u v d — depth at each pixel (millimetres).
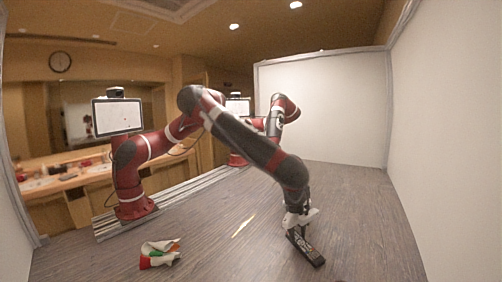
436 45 331
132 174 601
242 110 1313
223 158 3598
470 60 188
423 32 400
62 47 1331
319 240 522
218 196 909
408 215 504
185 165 2622
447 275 163
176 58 2752
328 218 643
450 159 286
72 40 1327
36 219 877
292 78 1470
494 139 132
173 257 418
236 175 1211
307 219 459
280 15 1592
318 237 539
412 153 583
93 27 1246
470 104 207
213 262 455
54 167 1284
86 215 1256
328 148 1355
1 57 222
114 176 540
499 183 108
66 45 1370
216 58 3149
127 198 597
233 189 992
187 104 449
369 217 589
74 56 1492
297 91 1460
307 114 1435
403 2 667
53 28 958
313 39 2225
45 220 959
